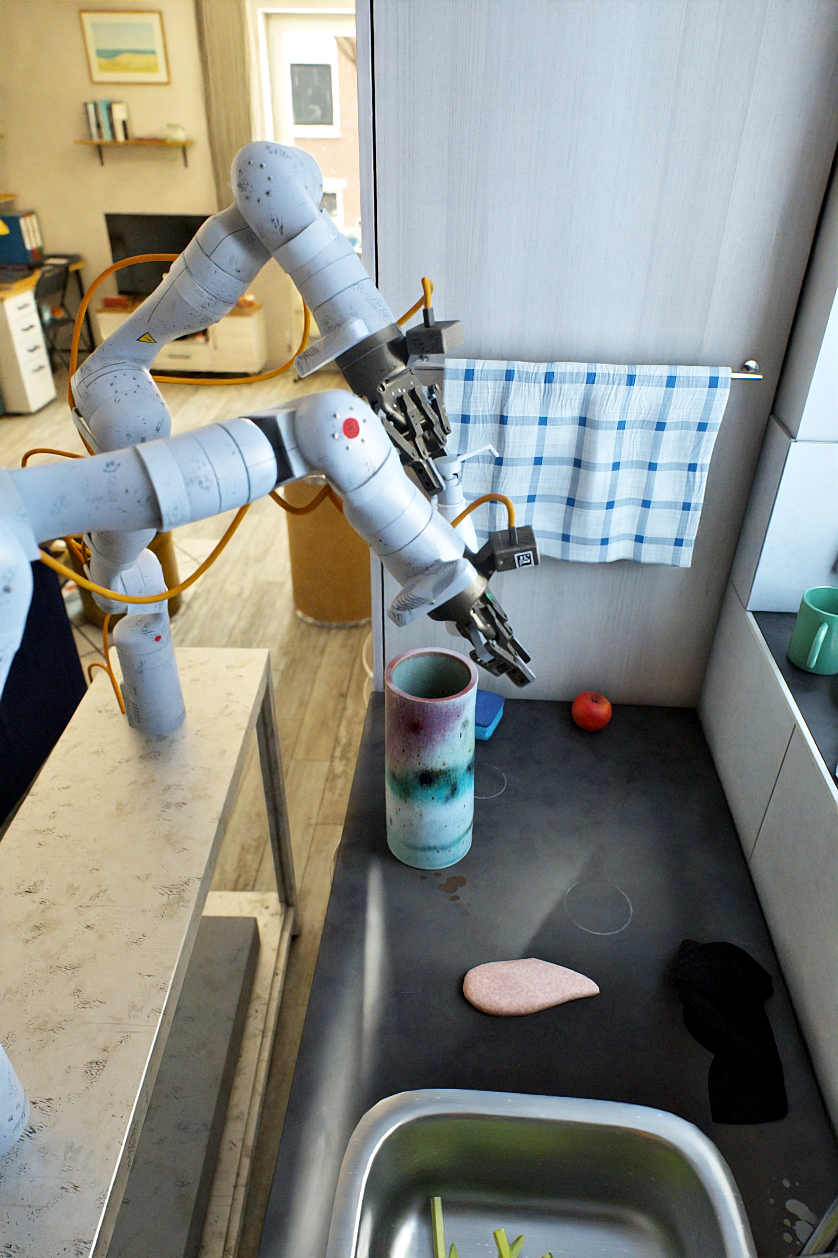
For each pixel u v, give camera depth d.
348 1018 0.986
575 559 1.276
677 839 1.224
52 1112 0.923
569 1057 0.949
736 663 1.277
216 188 5.621
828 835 0.933
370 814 1.260
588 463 1.180
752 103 0.984
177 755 1.410
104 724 1.476
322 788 2.599
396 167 1.048
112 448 0.948
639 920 1.105
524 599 1.387
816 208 1.040
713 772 1.344
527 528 0.808
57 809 1.304
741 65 0.965
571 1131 0.893
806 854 0.989
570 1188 0.957
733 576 1.313
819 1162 0.859
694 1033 0.968
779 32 0.945
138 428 0.934
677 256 1.081
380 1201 0.910
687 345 1.142
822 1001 0.928
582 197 1.052
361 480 0.713
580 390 1.134
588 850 1.205
